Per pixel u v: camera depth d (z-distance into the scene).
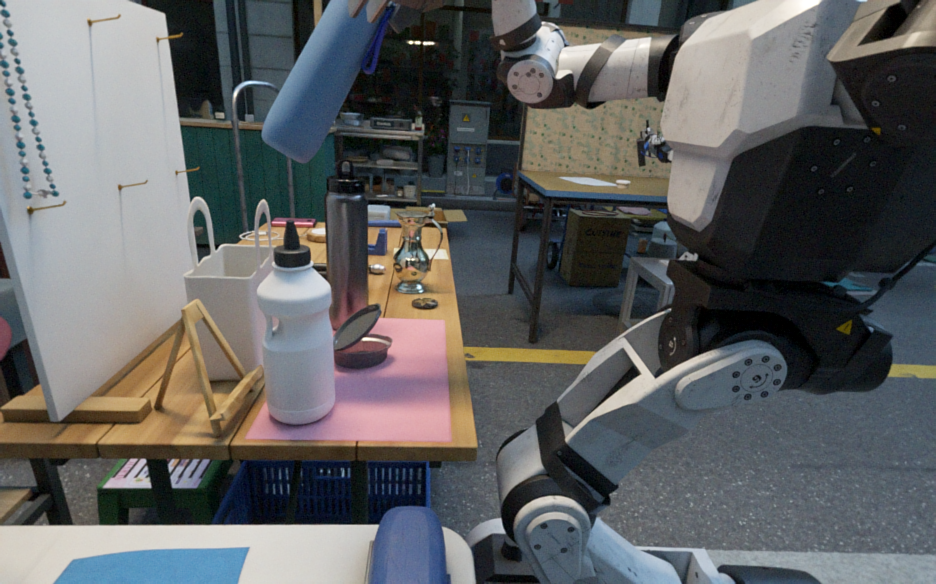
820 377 0.671
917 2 0.393
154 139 0.765
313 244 1.432
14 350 0.991
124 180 0.692
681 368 0.641
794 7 0.468
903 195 0.541
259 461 1.279
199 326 0.684
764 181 0.529
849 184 0.519
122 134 0.684
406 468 1.321
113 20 0.656
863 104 0.411
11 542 0.447
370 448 0.606
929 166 0.531
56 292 0.571
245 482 1.272
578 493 0.707
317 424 0.632
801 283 0.620
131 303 0.719
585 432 0.704
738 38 0.514
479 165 6.071
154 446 0.585
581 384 0.782
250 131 3.508
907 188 0.538
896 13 0.392
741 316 0.670
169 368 0.624
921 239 0.561
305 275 0.578
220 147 3.533
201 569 0.432
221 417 0.585
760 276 0.592
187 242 0.883
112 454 0.585
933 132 0.382
